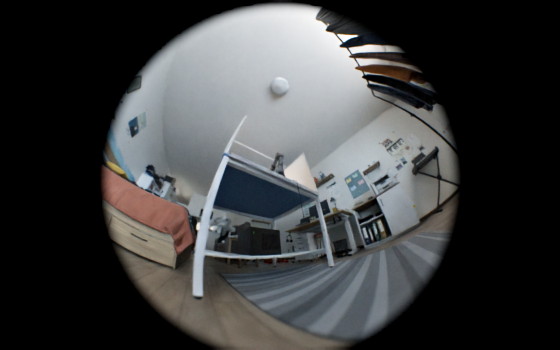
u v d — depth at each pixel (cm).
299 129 225.7
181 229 60.9
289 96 164.6
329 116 197.9
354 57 36.9
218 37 51.6
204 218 43.0
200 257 31.8
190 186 360.1
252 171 83.3
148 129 102.3
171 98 110.4
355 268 51.9
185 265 64.1
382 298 10.8
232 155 72.4
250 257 50.0
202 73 98.7
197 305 15.0
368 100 151.7
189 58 64.0
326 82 137.8
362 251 109.8
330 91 152.0
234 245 184.2
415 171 85.2
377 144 174.1
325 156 296.1
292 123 213.1
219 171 62.9
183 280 30.7
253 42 74.8
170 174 287.7
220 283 45.8
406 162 113.5
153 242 38.7
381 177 127.5
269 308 22.9
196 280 24.3
